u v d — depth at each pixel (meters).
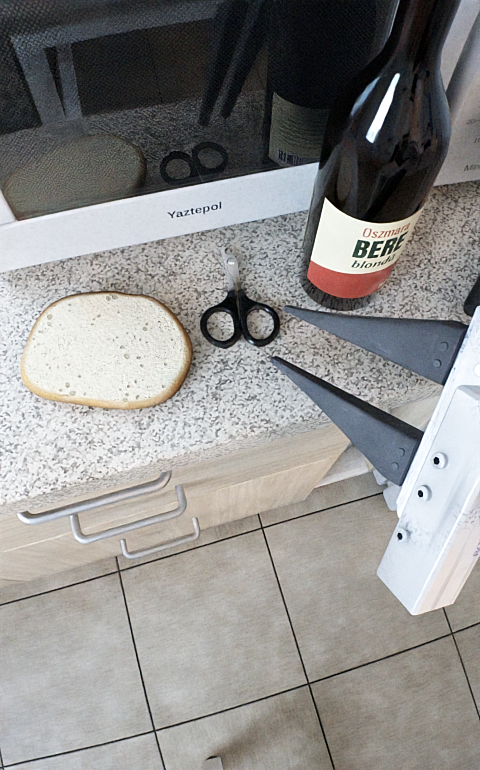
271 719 1.051
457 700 1.060
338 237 0.314
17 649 1.091
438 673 1.080
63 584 1.137
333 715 1.054
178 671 1.081
